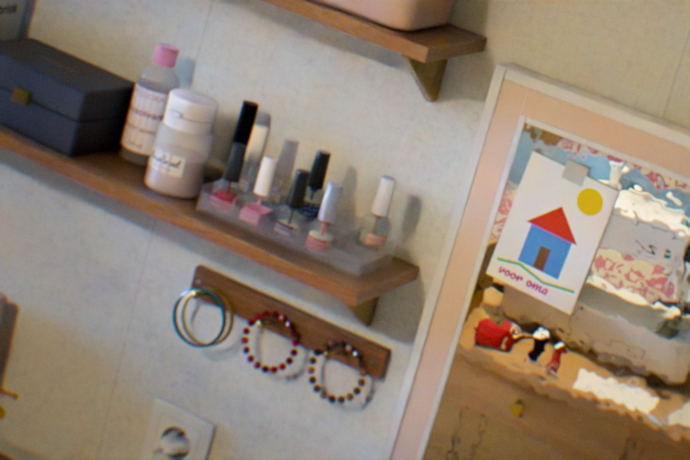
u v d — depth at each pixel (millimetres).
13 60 2147
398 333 2131
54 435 2311
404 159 2117
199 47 2204
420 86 2054
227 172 2073
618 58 2022
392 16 1963
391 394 2138
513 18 2062
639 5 2010
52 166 2108
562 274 2015
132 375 2263
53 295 2298
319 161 2078
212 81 2200
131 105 2163
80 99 2110
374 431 2149
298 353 2178
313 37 2150
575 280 2010
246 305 2184
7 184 2314
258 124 2111
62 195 2285
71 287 2288
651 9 2006
